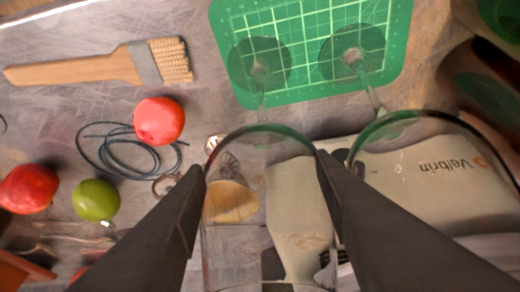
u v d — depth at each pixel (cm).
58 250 61.0
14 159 38.9
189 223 11.2
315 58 27.9
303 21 25.2
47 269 65.1
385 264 7.3
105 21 25.3
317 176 14.1
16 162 39.4
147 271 8.1
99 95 31.2
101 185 39.6
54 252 55.8
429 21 25.7
